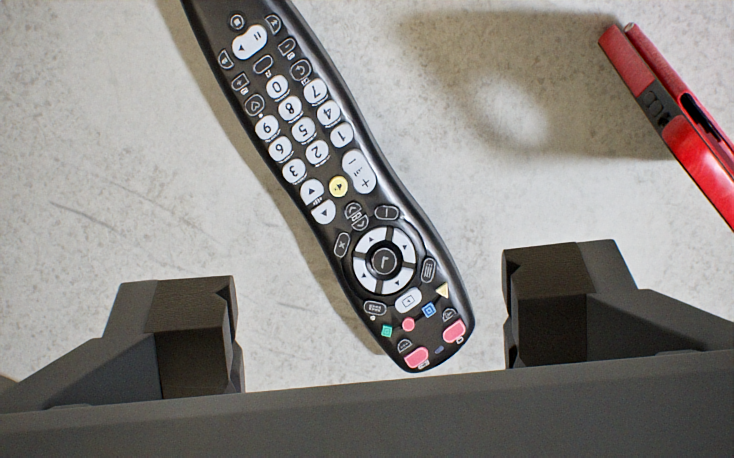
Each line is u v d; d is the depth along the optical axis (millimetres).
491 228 692
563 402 111
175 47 656
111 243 690
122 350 147
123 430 113
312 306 704
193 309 156
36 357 710
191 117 668
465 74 664
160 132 670
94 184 679
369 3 651
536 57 661
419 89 666
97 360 145
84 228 686
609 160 680
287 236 690
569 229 693
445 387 116
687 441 105
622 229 693
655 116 539
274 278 698
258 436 111
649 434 106
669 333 139
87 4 648
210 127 670
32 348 709
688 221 693
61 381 141
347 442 109
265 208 685
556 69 664
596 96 669
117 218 685
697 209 691
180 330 152
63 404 138
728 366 115
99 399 144
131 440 112
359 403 114
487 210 688
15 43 653
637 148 679
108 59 657
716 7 655
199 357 153
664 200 688
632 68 589
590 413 110
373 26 654
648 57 597
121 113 666
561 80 666
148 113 667
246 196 683
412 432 109
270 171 678
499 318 709
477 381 117
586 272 156
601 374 116
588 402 111
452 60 661
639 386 113
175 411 116
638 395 111
